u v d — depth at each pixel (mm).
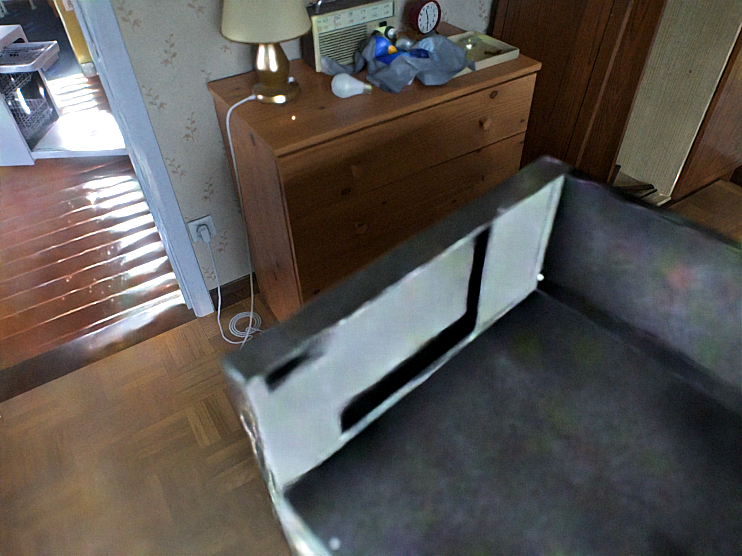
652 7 1420
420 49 1338
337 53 1421
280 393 605
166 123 1434
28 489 1433
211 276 1819
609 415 795
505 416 800
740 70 1789
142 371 1714
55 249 2187
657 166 2113
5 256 2166
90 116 2885
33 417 1601
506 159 1594
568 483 721
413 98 1298
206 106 1467
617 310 874
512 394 828
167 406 1614
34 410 1618
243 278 1889
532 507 700
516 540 670
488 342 905
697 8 1758
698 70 1834
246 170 1430
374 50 1372
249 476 1442
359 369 804
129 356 1761
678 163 2032
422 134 1350
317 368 630
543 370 859
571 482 722
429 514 698
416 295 807
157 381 1683
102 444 1527
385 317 778
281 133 1192
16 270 2099
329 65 1410
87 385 1681
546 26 1596
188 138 1492
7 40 2485
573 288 924
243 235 1792
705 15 1746
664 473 726
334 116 1243
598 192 794
